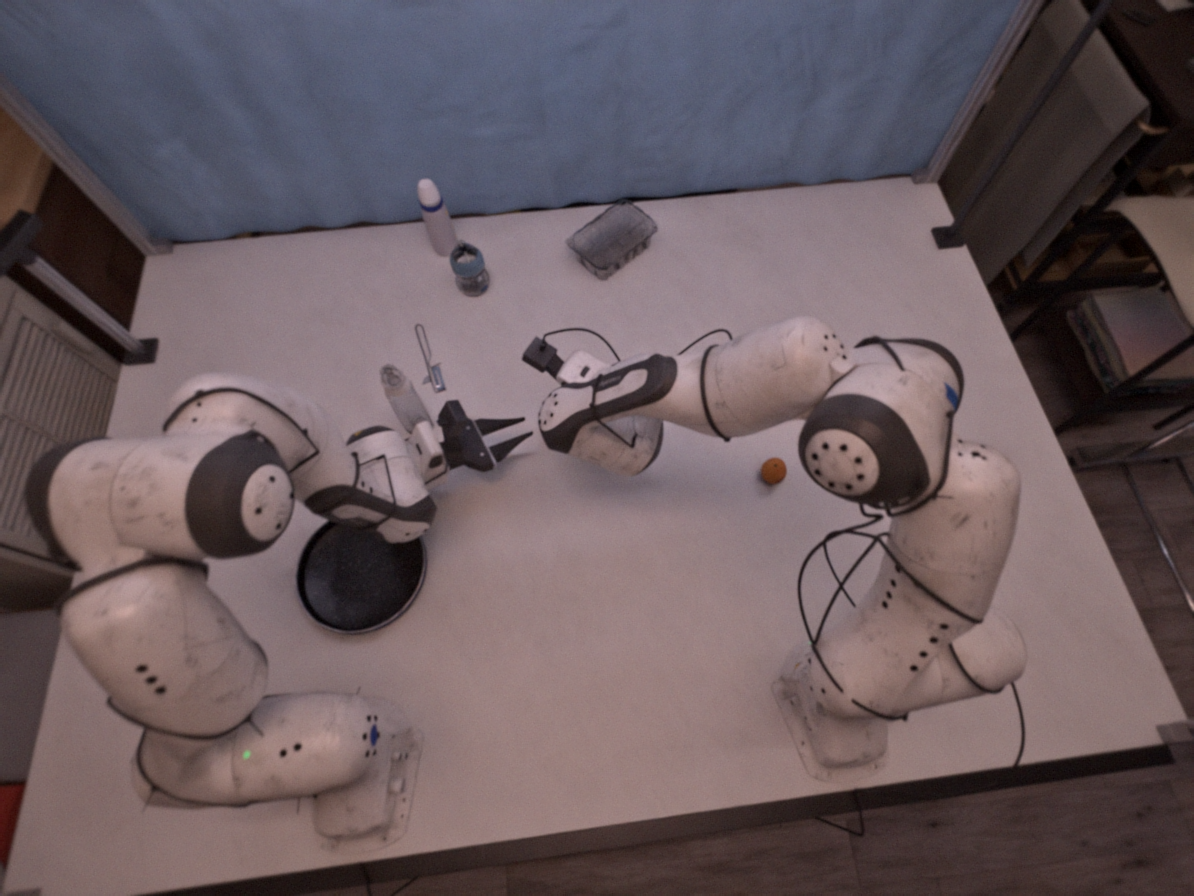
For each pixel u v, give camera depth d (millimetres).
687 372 699
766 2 1122
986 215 2072
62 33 1018
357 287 1381
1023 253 2025
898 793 935
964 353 1315
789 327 613
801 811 970
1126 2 1669
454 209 1457
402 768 980
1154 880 1574
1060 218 1870
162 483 502
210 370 1292
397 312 1354
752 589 1109
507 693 1036
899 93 1316
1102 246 1789
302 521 1158
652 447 880
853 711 694
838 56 1238
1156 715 1025
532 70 1174
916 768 992
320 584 1101
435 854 945
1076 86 1682
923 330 1339
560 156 1355
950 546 575
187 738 567
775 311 1358
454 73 1163
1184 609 1852
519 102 1235
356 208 1426
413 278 1392
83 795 973
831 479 557
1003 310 2172
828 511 1169
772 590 1108
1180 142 1580
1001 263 2047
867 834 1613
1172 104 1505
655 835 956
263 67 1111
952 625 626
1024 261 2019
